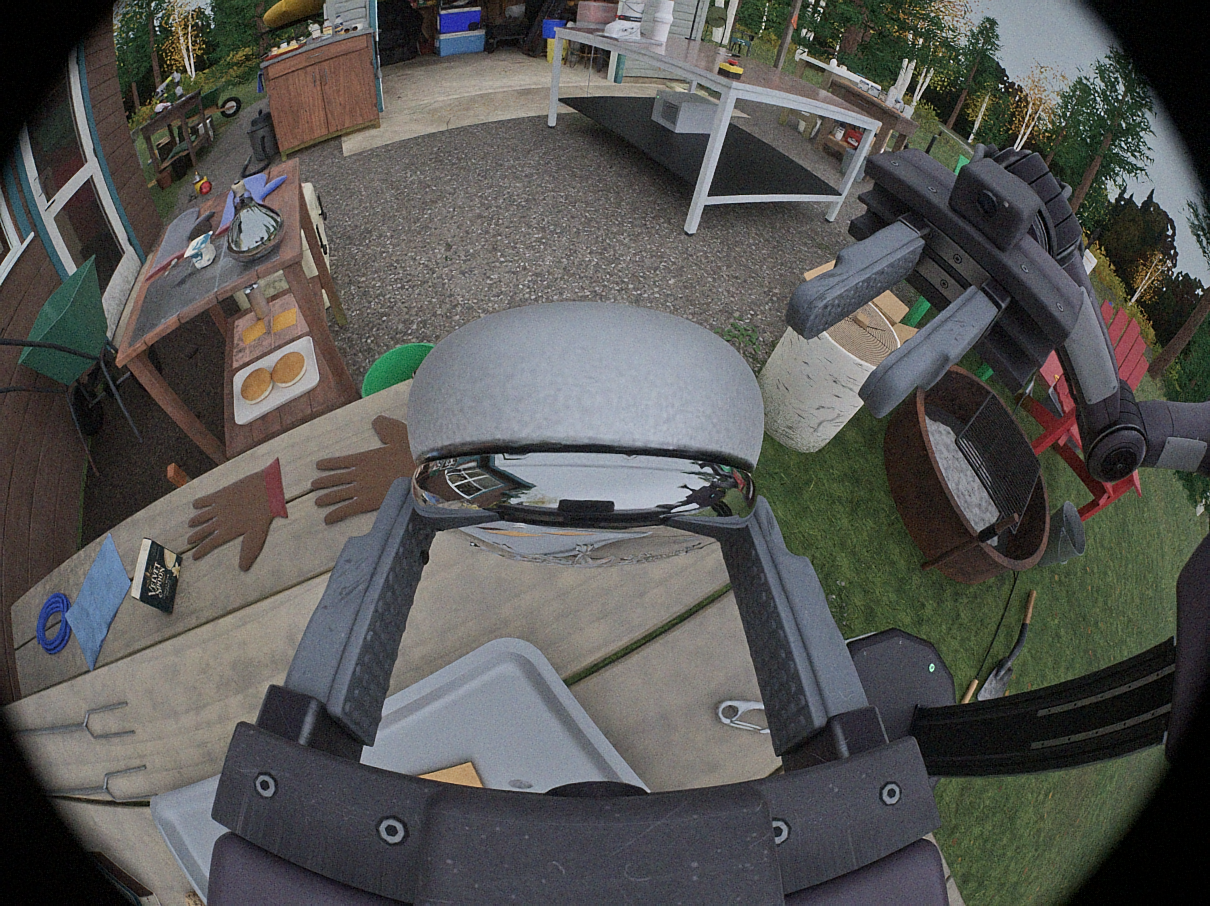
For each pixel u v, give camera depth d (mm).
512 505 71
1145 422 170
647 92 3466
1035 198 85
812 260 1954
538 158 2193
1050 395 1615
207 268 563
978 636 1007
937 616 1045
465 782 205
